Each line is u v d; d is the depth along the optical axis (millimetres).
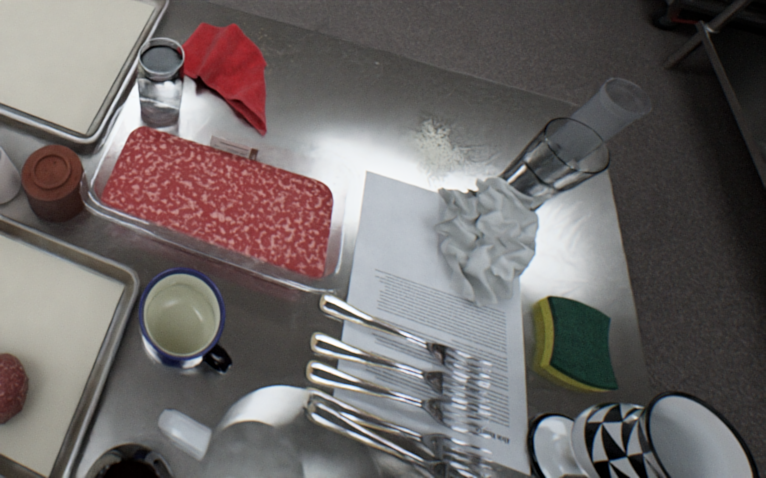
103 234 675
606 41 2096
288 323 605
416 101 823
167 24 928
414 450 519
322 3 2223
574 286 630
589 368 546
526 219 662
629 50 2063
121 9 946
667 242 1529
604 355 555
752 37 1793
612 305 614
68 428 530
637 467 397
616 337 590
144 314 533
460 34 2113
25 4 951
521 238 637
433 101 823
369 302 620
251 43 860
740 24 2172
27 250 655
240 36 864
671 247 1518
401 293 627
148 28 919
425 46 2067
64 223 684
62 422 532
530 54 2044
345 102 821
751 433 1195
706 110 1863
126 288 625
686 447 416
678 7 2022
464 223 686
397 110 812
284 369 572
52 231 676
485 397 551
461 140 775
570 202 707
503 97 829
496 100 825
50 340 586
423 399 551
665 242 1529
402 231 681
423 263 652
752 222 1568
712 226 1561
